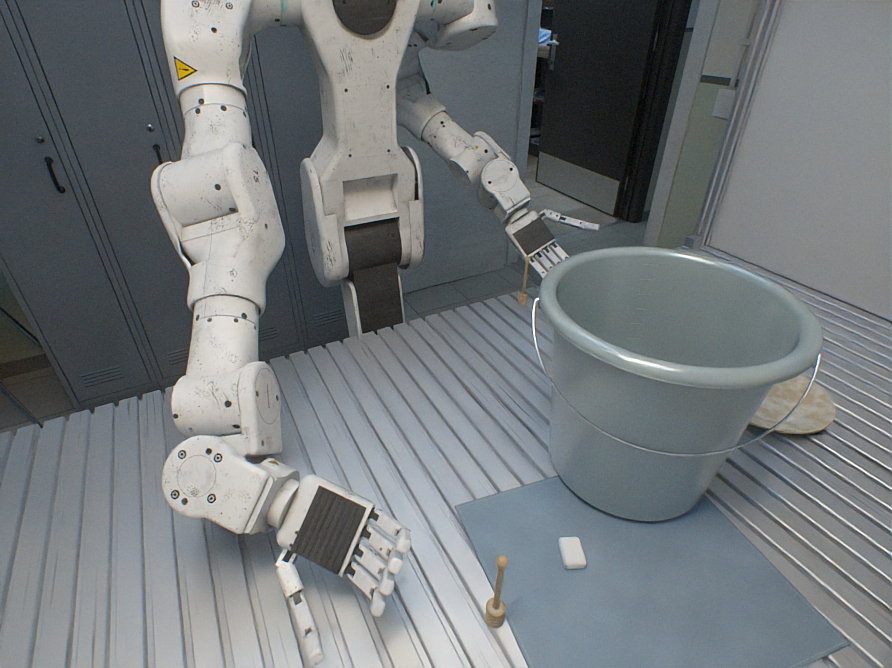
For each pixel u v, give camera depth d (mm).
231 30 654
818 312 1049
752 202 1203
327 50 781
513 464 722
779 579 572
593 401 555
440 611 563
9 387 2134
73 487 699
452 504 666
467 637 528
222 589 575
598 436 575
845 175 1022
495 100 2424
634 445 547
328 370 910
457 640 535
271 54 1662
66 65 1446
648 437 537
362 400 841
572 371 568
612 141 3466
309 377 894
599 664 503
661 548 606
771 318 584
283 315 2154
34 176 1537
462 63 2262
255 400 551
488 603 531
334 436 773
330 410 822
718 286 645
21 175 1522
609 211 3652
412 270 2692
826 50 996
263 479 510
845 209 1037
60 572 595
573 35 3551
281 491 538
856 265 1046
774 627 529
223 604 573
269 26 757
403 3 788
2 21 1344
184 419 555
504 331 1007
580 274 663
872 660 506
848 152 1008
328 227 948
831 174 1043
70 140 1544
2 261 1606
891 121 936
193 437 529
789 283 1154
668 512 616
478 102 2389
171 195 628
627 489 597
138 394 2043
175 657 516
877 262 1012
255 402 550
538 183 4330
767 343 586
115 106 1543
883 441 748
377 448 751
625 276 690
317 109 1810
